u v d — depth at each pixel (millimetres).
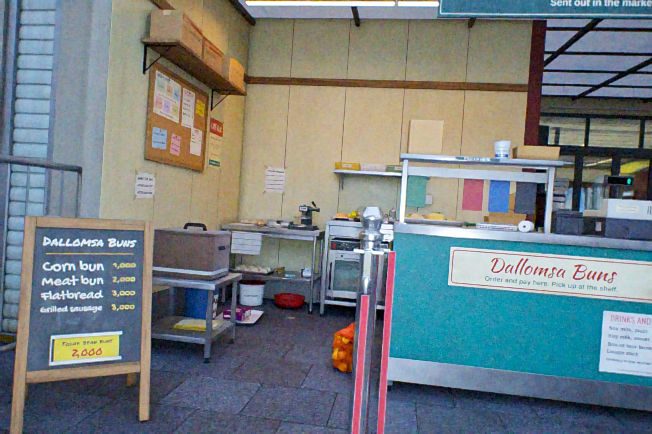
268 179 4822
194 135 3679
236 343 3235
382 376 1204
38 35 2899
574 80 6696
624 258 2364
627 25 4449
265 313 4176
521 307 2437
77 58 2800
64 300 1968
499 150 2507
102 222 2086
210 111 3990
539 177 2497
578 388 2391
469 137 4531
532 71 4441
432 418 2254
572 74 6371
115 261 2090
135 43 2822
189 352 2980
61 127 2817
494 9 2471
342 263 4541
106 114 2594
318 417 2183
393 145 4638
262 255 4836
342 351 2801
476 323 2470
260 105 4833
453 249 2480
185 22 2939
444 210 4568
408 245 2520
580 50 5299
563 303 2407
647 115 7556
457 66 4544
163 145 3211
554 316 2414
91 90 2602
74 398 2209
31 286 1915
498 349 2455
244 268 4508
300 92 4772
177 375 2581
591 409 2496
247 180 4857
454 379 2480
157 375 2562
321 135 4742
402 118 4630
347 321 4084
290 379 2635
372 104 4666
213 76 3564
